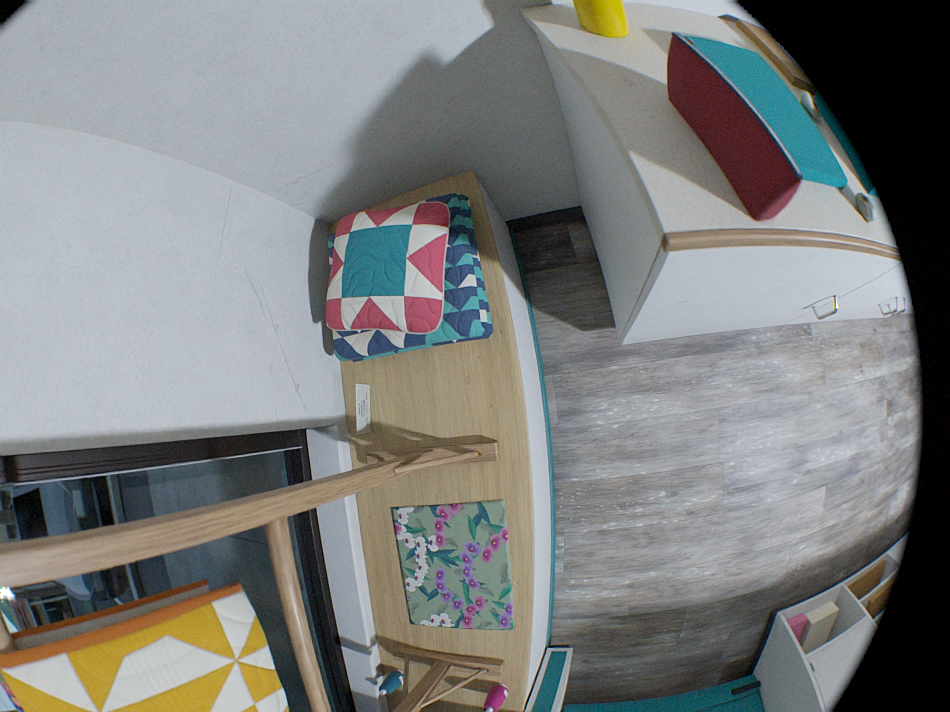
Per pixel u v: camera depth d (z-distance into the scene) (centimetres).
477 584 83.3
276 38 33.1
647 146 23.4
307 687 44.5
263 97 47.5
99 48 18.7
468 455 78.8
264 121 54.6
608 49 21.6
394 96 52.6
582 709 88.9
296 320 89.6
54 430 39.0
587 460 108.6
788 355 62.3
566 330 110.9
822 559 43.5
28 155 27.0
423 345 85.3
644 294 45.9
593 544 106.6
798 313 41.9
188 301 63.2
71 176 37.2
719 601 75.5
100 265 46.2
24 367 34.6
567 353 111.2
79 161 37.8
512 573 78.9
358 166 76.6
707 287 36.8
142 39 22.2
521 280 110.5
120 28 17.1
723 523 79.2
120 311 50.4
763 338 69.1
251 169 70.1
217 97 43.9
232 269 73.0
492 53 39.0
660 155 22.8
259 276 79.9
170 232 58.9
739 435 77.0
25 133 24.0
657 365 94.4
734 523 76.4
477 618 83.1
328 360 98.9
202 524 35.2
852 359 37.1
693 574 84.1
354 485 58.9
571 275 108.3
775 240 16.7
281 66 40.3
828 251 12.2
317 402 93.3
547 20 24.6
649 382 96.3
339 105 53.9
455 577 86.4
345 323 82.2
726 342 78.8
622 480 101.9
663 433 93.9
